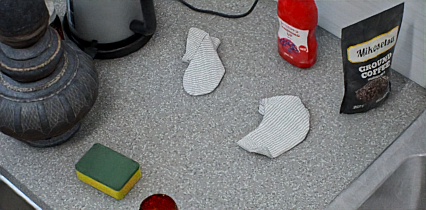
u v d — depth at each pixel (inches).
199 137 67.20
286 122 66.88
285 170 64.96
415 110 67.70
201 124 67.95
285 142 66.23
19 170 66.16
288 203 63.21
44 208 65.20
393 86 69.27
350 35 62.16
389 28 63.30
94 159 64.82
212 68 70.44
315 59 70.67
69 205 64.03
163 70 71.49
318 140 66.45
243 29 73.80
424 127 66.54
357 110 67.56
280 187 64.07
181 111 68.82
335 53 71.67
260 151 65.35
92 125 68.43
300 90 69.49
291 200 63.35
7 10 58.65
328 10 71.78
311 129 67.12
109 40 71.65
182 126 67.92
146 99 69.74
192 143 66.89
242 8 75.31
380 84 65.91
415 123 66.74
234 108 68.73
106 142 67.36
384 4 66.82
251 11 74.03
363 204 63.12
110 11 69.90
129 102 69.64
